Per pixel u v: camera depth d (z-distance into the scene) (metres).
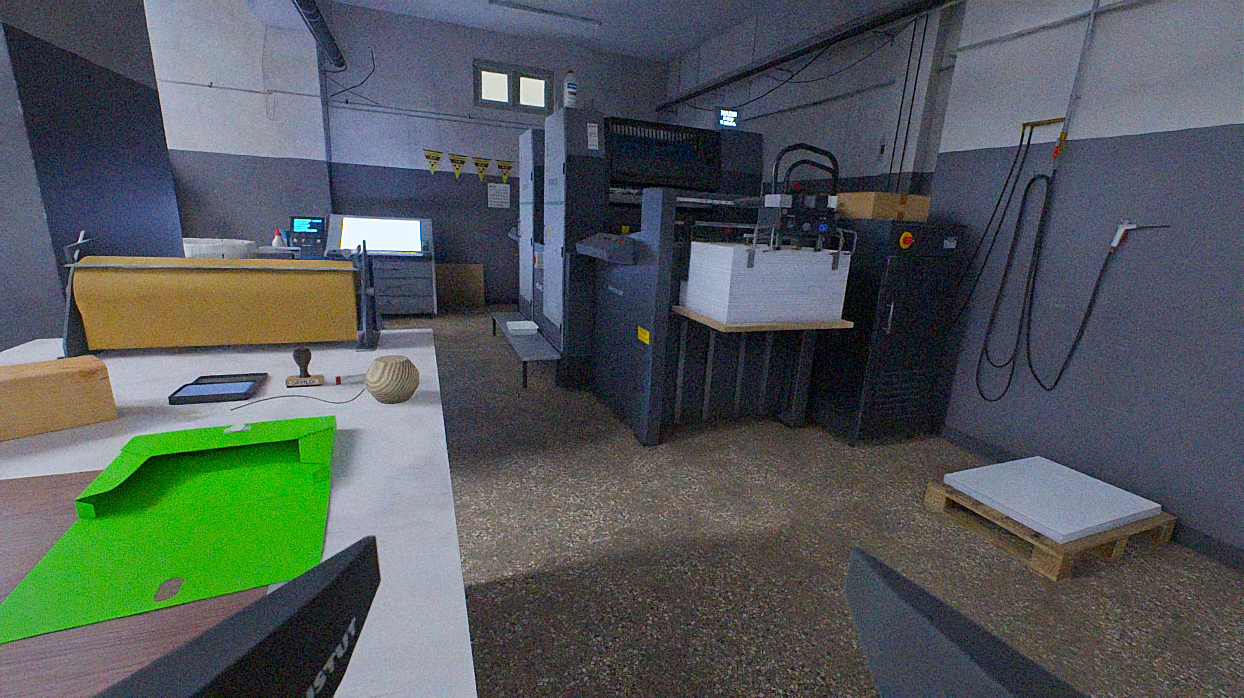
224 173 5.605
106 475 0.604
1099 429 2.534
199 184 5.550
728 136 3.932
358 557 0.087
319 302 1.218
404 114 6.040
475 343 4.946
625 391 3.176
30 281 1.545
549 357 3.784
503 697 1.378
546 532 2.097
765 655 1.560
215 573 0.492
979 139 3.006
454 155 6.387
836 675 1.505
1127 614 1.822
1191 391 2.223
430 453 0.758
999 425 2.976
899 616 0.082
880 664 0.087
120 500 0.597
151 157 2.148
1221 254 2.120
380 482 0.672
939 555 2.095
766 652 1.572
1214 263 2.140
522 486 2.435
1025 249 2.805
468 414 3.244
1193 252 2.197
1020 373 2.858
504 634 1.582
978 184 3.023
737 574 1.912
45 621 0.427
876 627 0.089
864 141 4.085
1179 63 2.209
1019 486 2.352
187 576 0.486
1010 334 2.897
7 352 1.095
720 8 5.174
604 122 3.568
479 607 1.683
